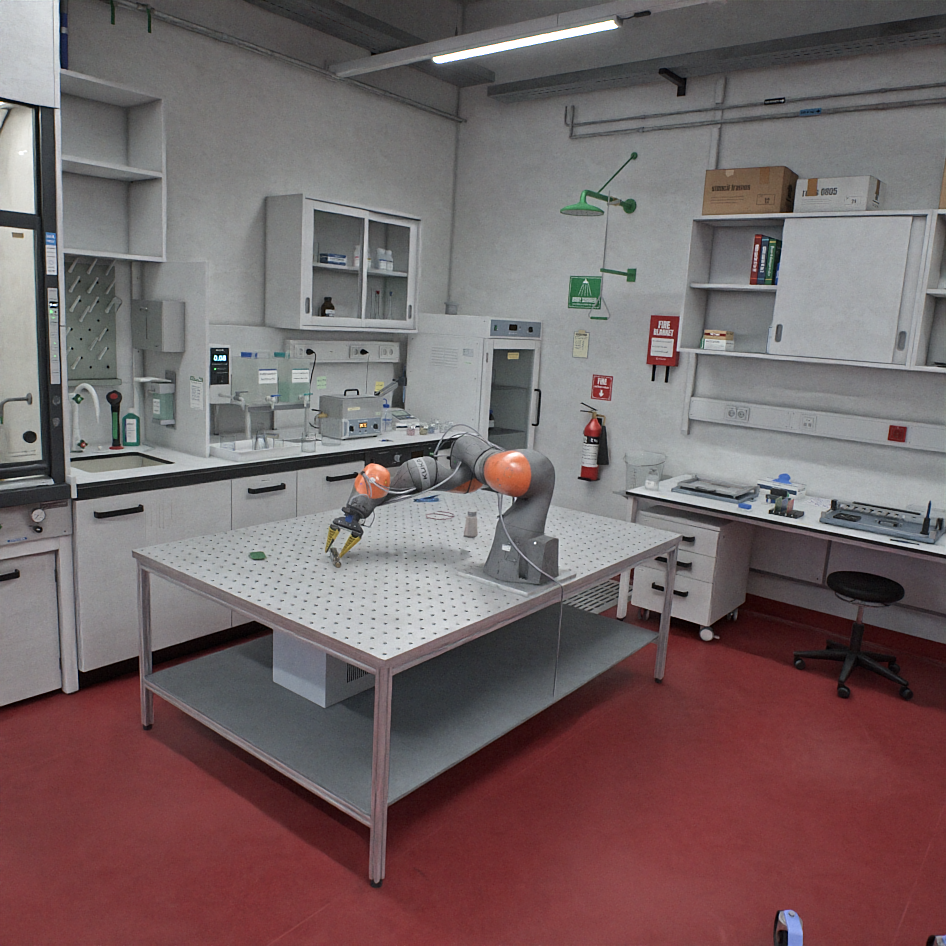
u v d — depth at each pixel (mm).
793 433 4413
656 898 2249
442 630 2295
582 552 3169
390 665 2098
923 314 3669
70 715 3053
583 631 3625
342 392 5058
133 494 3248
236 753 2871
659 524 4221
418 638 2228
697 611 4137
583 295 5157
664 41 4621
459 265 5781
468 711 2820
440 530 3376
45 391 2946
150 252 3806
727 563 4194
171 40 3927
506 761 2927
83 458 3567
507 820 2576
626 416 5062
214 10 4077
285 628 2361
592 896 2245
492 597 2594
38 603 3075
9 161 3035
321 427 4501
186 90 4035
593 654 3375
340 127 4845
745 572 4455
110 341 3805
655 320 4807
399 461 4471
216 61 4136
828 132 4119
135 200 3843
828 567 4300
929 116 3819
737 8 4335
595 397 5185
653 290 4848
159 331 3609
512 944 2051
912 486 4059
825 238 3889
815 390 4313
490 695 2951
